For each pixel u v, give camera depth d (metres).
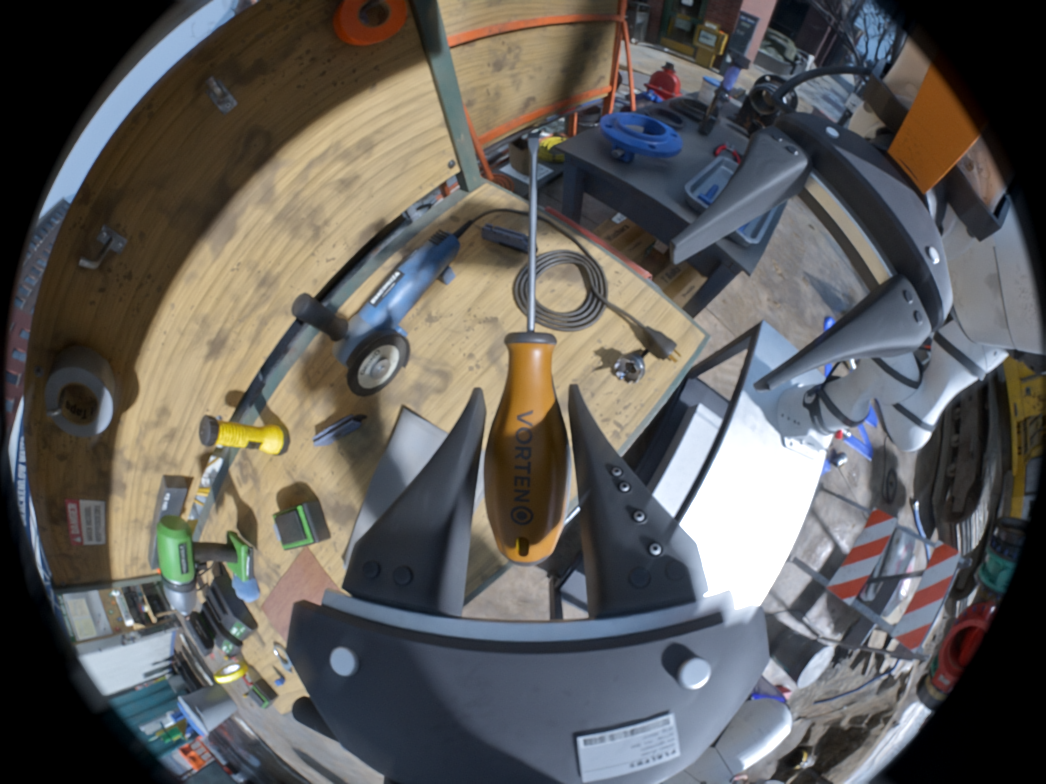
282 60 0.103
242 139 0.151
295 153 0.231
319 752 0.722
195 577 0.209
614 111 1.868
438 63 0.246
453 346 0.470
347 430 0.435
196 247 0.192
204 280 0.233
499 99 0.823
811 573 0.857
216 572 0.392
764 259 1.433
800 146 0.052
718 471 0.541
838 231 0.062
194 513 1.301
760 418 0.555
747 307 1.367
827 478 1.104
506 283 0.488
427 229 0.532
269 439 0.403
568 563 1.166
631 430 0.423
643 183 0.556
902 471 0.972
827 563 0.969
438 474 0.074
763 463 0.532
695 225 0.076
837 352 0.053
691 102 0.646
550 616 0.779
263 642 0.348
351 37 0.121
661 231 0.686
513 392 0.100
